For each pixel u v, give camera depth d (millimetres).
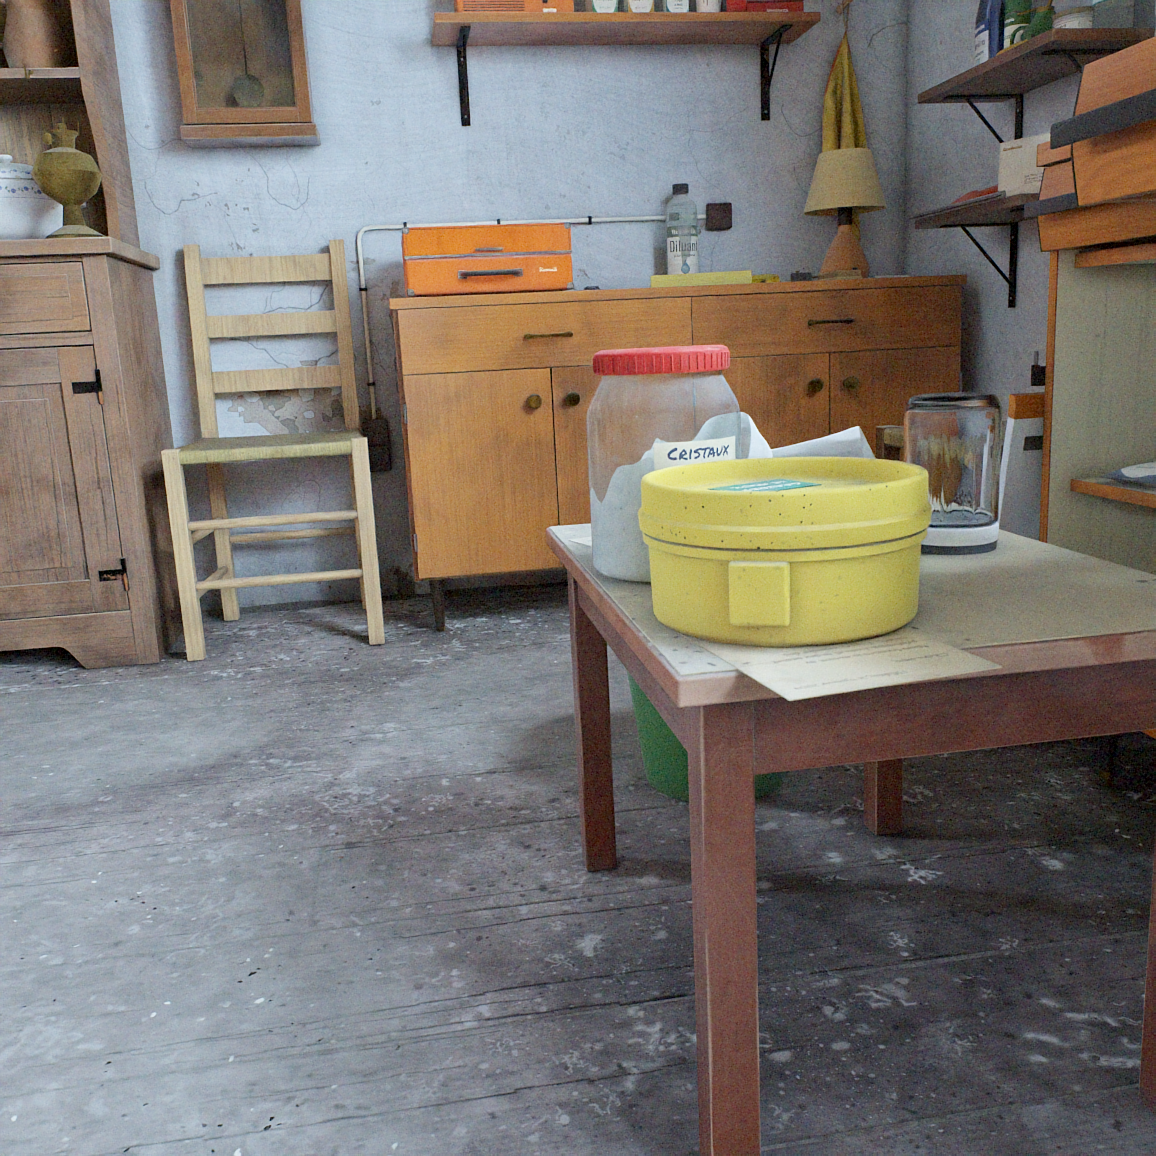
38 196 2296
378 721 1918
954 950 1130
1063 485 1470
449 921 1235
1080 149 836
